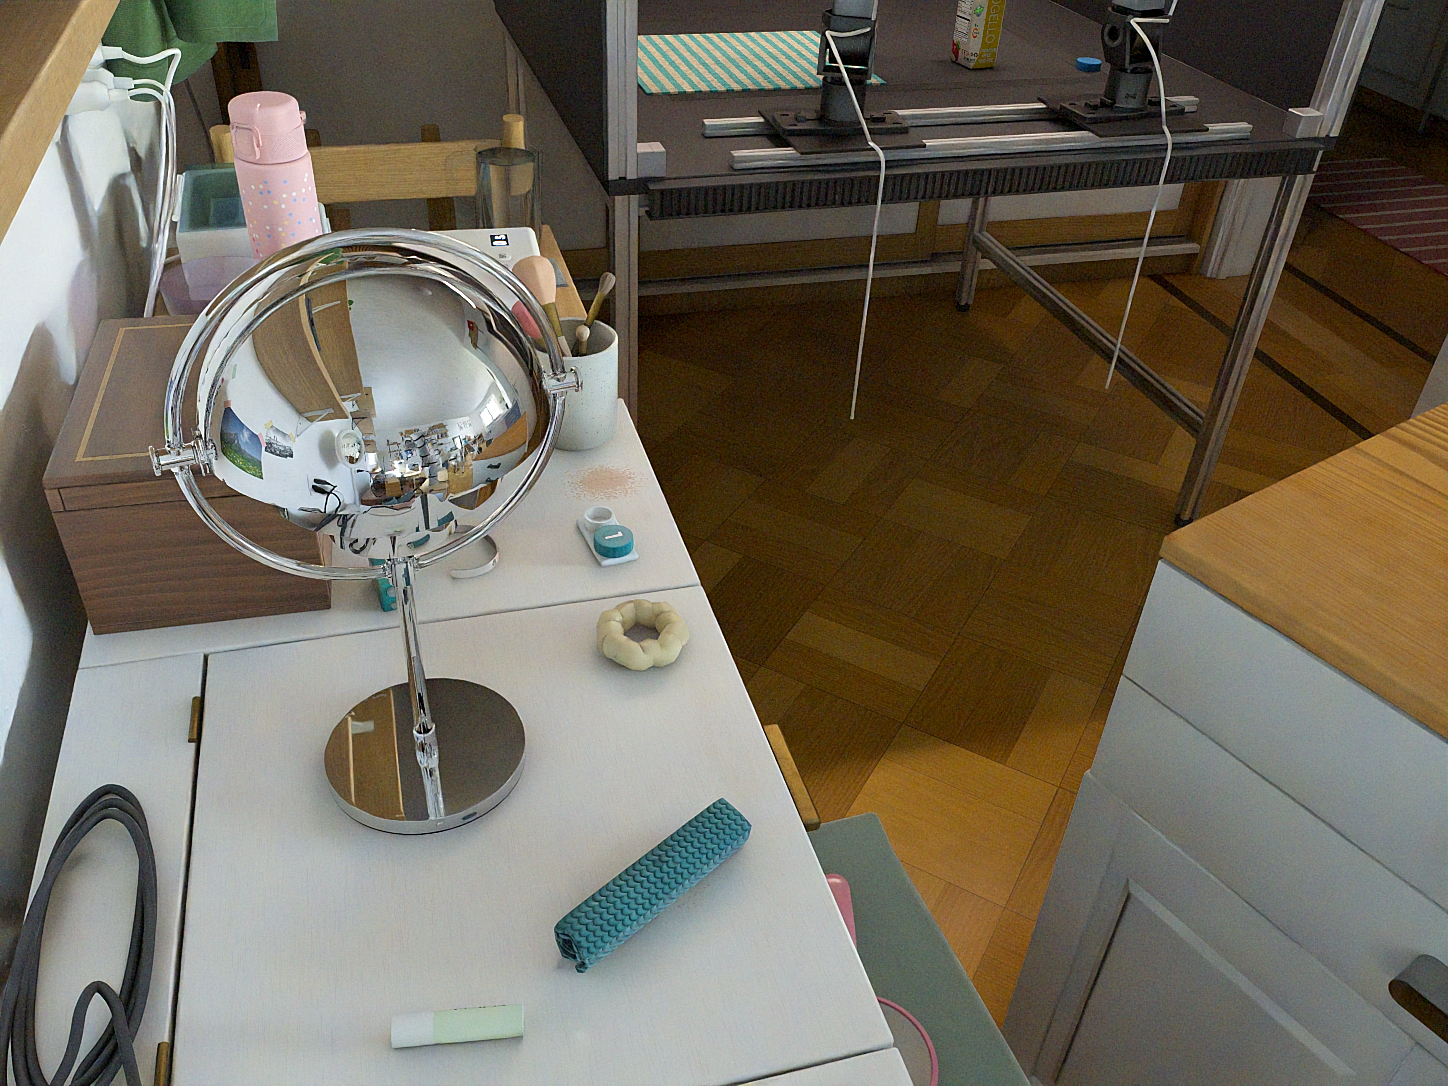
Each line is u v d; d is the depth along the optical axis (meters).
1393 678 0.840
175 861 0.711
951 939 1.574
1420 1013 0.859
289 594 0.884
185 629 0.876
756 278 3.012
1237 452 2.606
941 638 2.062
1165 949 1.111
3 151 0.361
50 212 1.064
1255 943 1.018
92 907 0.683
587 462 1.080
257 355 0.553
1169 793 1.048
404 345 0.555
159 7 1.339
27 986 0.632
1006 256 2.868
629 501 1.033
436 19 2.521
